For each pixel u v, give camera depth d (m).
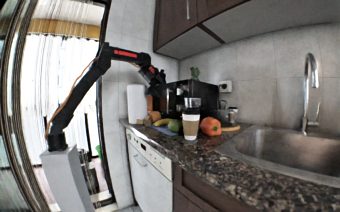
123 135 0.859
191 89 0.620
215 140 0.386
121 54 0.453
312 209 0.074
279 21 0.400
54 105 1.229
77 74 1.429
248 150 0.439
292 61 0.448
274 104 0.548
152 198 0.557
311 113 0.396
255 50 0.599
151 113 0.654
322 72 0.336
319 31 0.302
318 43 0.323
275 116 0.546
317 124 0.331
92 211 0.352
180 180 0.340
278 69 0.513
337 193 0.071
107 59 0.388
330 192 0.081
